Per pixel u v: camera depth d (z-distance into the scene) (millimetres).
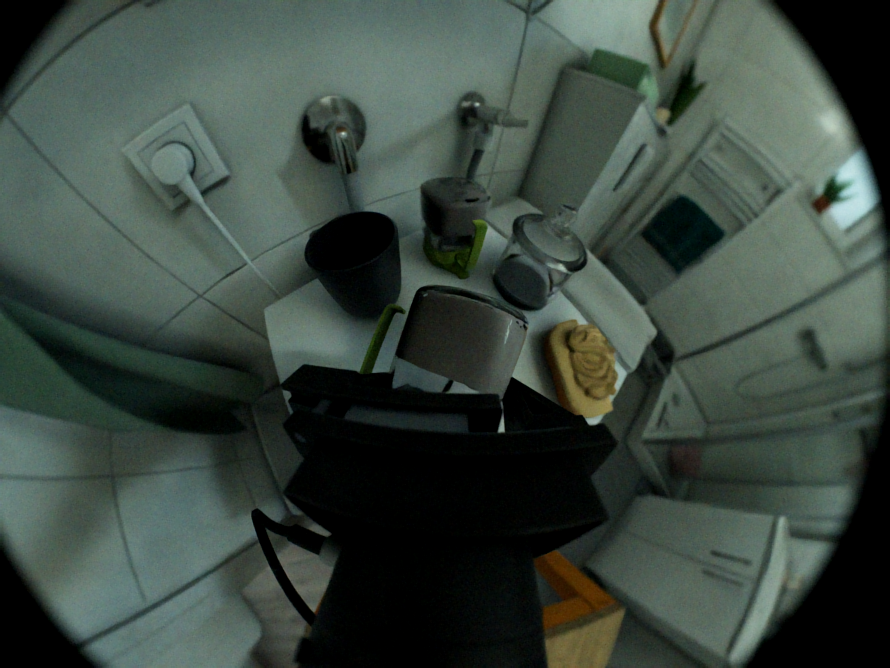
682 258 600
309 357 212
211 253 173
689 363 740
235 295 241
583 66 155
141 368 121
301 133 140
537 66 155
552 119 250
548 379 202
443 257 257
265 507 296
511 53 133
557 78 179
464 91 176
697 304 619
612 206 533
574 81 164
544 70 163
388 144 207
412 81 145
